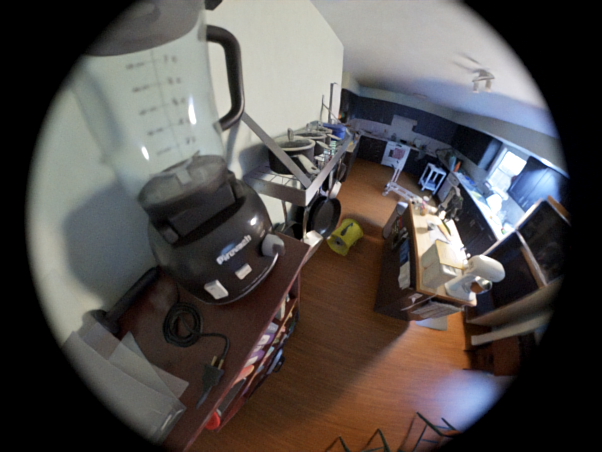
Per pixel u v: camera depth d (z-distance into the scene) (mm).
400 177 3926
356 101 3432
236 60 120
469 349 813
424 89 1617
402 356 1029
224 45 101
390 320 1359
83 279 106
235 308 222
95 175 117
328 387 906
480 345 757
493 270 471
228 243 155
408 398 667
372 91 3270
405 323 1300
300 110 665
